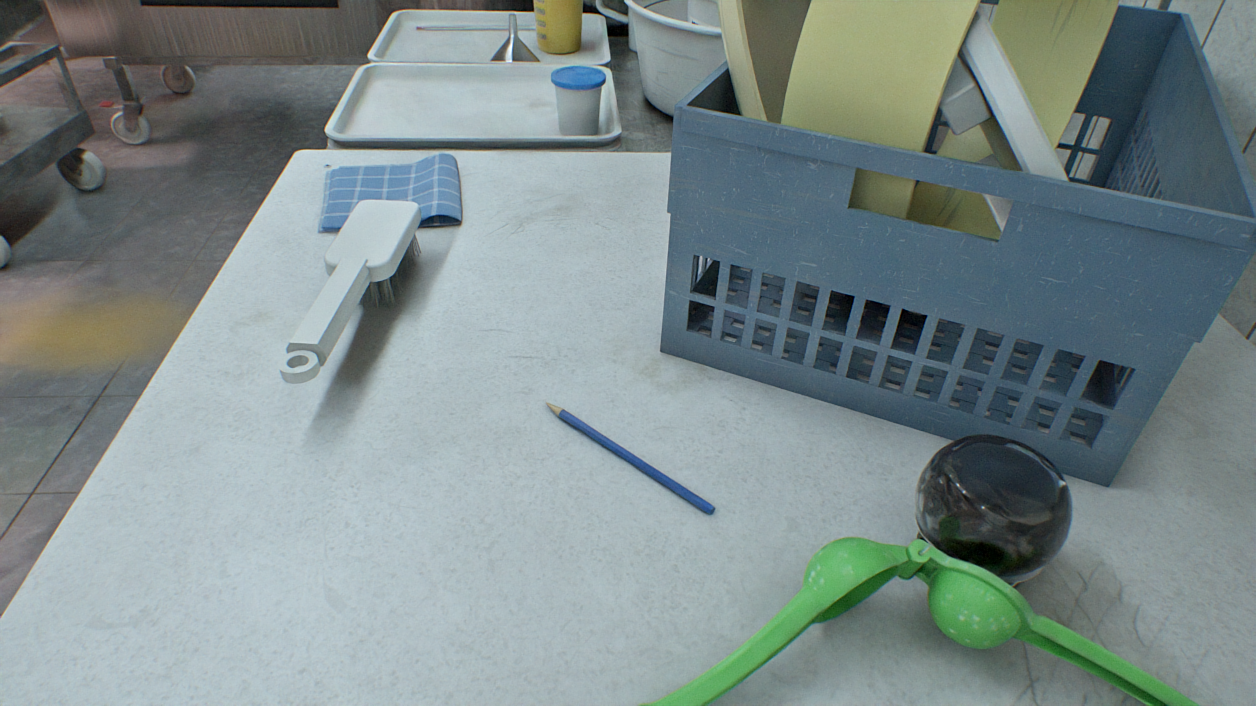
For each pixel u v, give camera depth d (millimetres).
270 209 876
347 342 695
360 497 558
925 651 479
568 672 460
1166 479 600
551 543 532
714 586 510
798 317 742
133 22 2621
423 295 756
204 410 621
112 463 574
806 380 652
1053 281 524
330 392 643
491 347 696
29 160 2305
